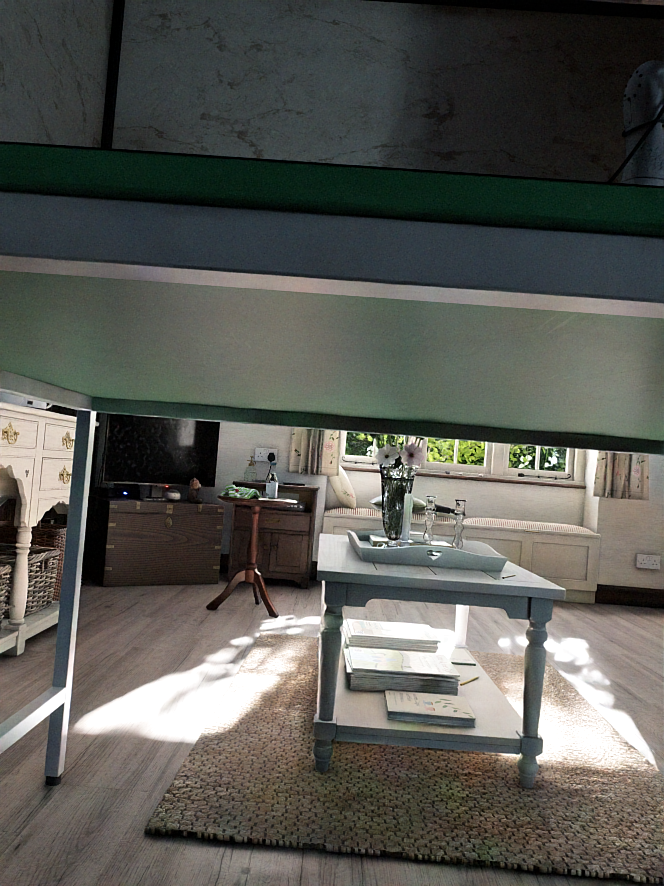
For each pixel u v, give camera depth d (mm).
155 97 1671
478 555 1948
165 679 2401
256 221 347
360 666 2039
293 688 2369
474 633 3521
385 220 346
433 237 345
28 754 1730
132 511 4062
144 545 4104
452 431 1587
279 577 4445
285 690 2344
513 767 1853
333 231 346
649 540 4798
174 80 1671
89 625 3068
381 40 1664
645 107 923
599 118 1647
